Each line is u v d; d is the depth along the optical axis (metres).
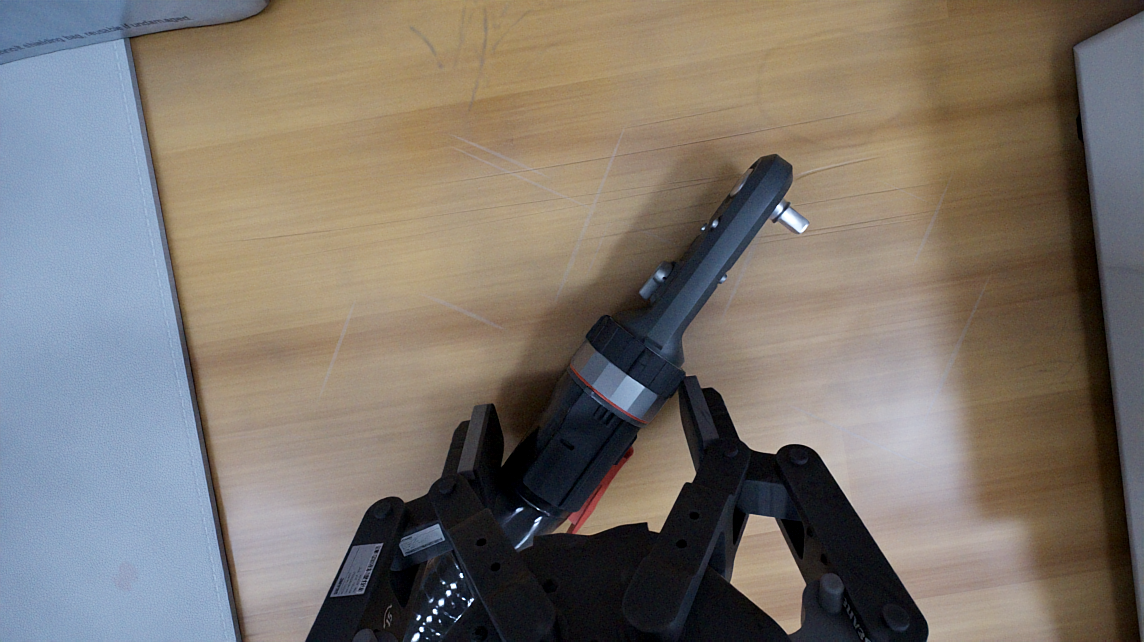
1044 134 0.208
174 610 0.217
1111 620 0.219
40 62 0.205
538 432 0.188
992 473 0.216
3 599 0.217
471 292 0.212
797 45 0.207
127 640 0.217
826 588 0.118
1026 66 0.207
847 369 0.214
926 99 0.208
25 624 0.217
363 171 0.210
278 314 0.213
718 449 0.159
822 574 0.130
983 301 0.212
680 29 0.206
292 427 0.216
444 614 0.191
